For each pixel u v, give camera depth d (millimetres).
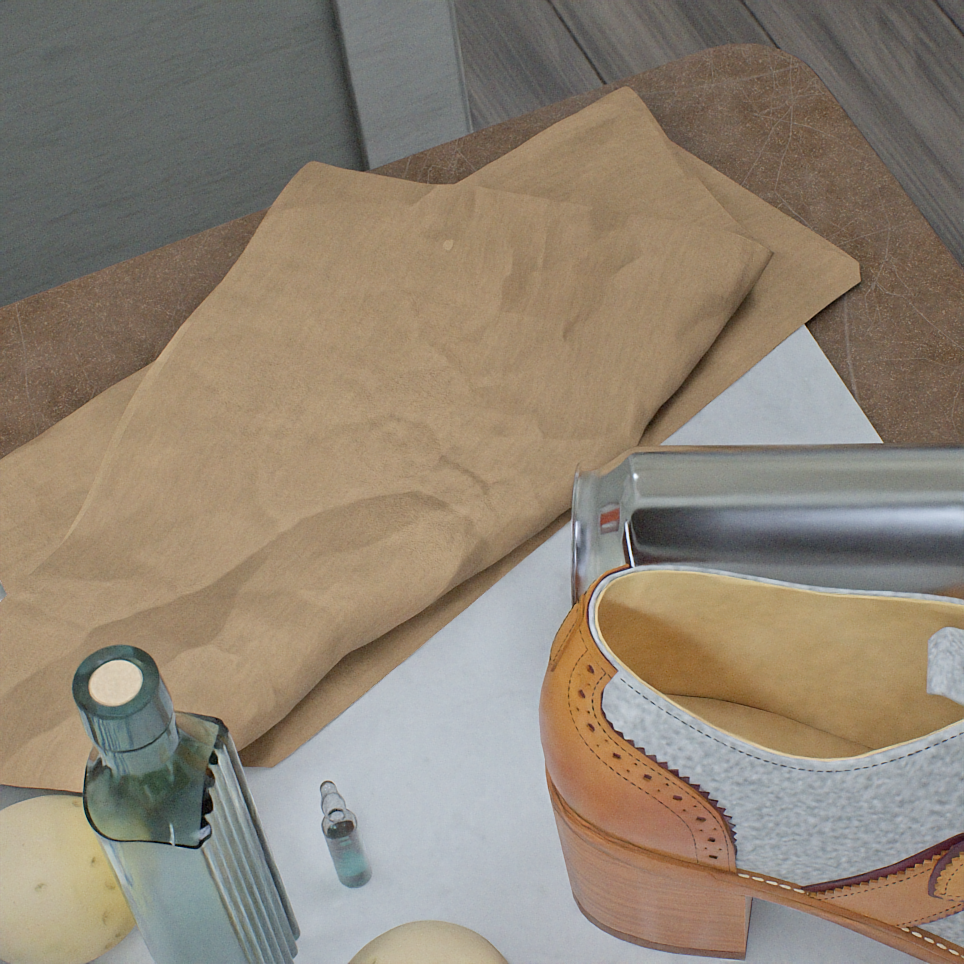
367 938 680
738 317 801
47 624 730
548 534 758
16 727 701
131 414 787
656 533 676
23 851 657
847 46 2154
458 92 1364
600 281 785
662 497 680
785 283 808
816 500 674
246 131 1340
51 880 654
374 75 1331
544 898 683
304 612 708
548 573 750
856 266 815
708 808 601
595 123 841
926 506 669
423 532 731
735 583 613
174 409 787
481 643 737
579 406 773
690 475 684
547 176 831
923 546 666
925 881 610
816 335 800
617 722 594
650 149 836
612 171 831
